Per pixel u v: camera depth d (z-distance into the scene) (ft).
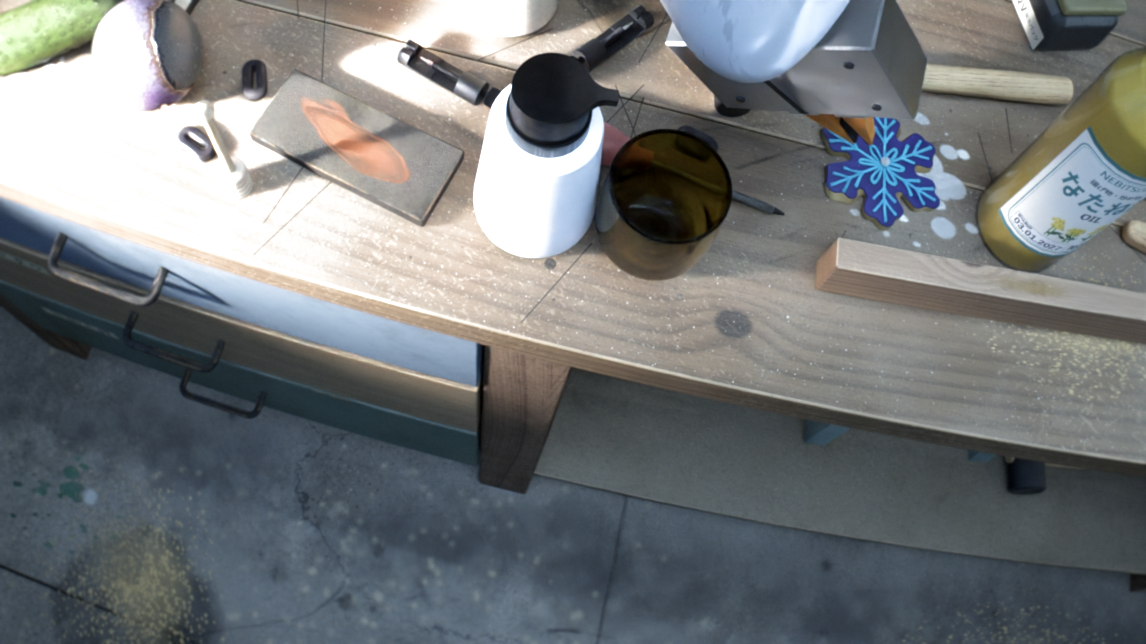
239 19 2.233
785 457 4.067
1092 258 2.317
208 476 4.123
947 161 2.385
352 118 2.115
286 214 2.017
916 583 4.445
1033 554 3.998
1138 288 2.297
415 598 4.041
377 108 2.182
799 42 1.409
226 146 2.067
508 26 2.264
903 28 1.755
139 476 4.045
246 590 3.900
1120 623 4.455
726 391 2.034
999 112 2.493
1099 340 2.204
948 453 4.189
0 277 3.062
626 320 2.038
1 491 3.838
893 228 2.261
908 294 2.102
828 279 2.083
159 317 2.844
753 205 2.175
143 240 2.002
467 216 2.092
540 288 2.041
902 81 1.766
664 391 4.129
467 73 2.204
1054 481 4.192
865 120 2.034
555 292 2.042
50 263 2.252
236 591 3.887
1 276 3.040
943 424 2.036
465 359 2.395
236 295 2.372
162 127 2.058
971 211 2.323
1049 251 2.129
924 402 2.055
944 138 2.418
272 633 3.827
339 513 4.169
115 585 3.764
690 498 3.912
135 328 3.108
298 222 2.013
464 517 4.272
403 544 4.155
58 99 2.039
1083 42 2.592
